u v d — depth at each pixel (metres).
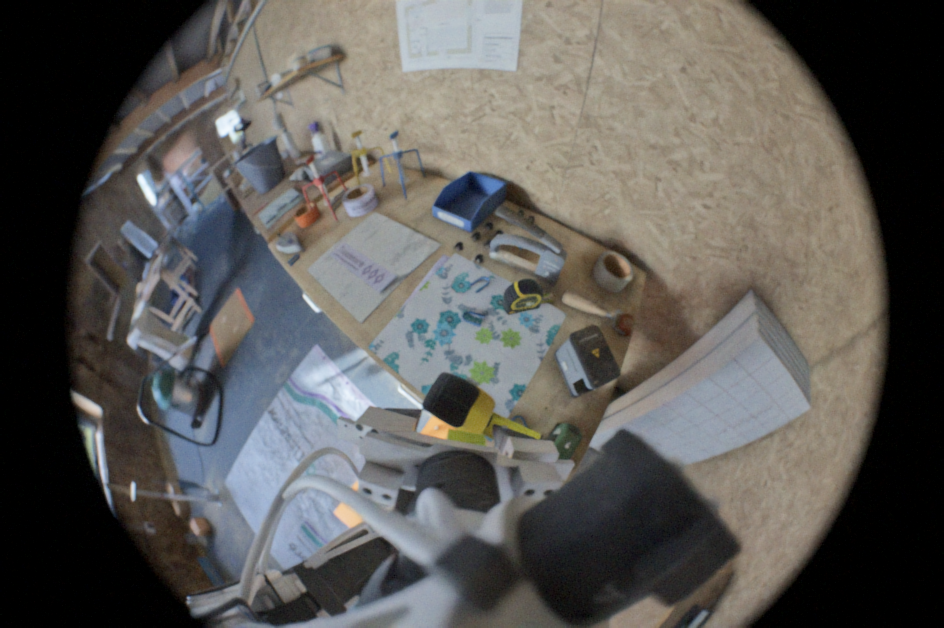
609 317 0.483
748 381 0.334
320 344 1.304
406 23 0.308
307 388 1.159
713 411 0.459
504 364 0.453
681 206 0.393
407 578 0.051
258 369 1.187
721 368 0.388
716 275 0.427
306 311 1.420
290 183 0.892
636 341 0.840
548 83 0.362
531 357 0.460
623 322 0.468
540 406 0.414
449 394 0.222
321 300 0.523
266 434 0.982
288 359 1.241
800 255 0.169
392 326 0.490
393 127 0.712
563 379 0.438
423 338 0.478
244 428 0.969
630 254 0.601
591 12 0.155
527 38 0.278
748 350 0.311
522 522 0.056
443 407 0.216
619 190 0.483
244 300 1.467
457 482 0.109
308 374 1.203
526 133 0.510
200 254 1.914
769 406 0.290
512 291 0.455
